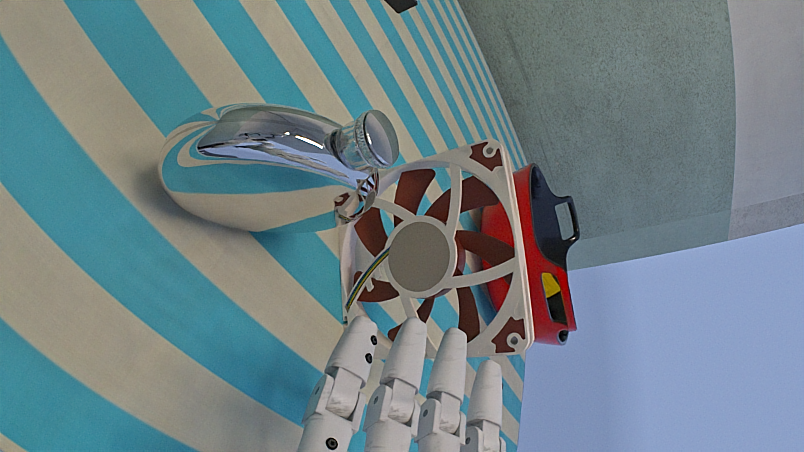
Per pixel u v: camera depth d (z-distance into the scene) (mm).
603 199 1050
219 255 174
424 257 221
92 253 118
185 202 141
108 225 126
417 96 422
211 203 140
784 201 847
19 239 92
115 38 134
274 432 176
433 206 229
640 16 675
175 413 133
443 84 510
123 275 129
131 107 141
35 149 101
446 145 470
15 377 80
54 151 108
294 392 195
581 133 924
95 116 125
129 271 131
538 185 578
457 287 207
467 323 210
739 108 729
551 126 934
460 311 216
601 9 694
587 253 1219
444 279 212
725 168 855
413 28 459
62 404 93
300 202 144
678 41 682
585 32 741
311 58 265
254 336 181
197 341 153
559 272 371
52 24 105
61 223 108
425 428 118
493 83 813
